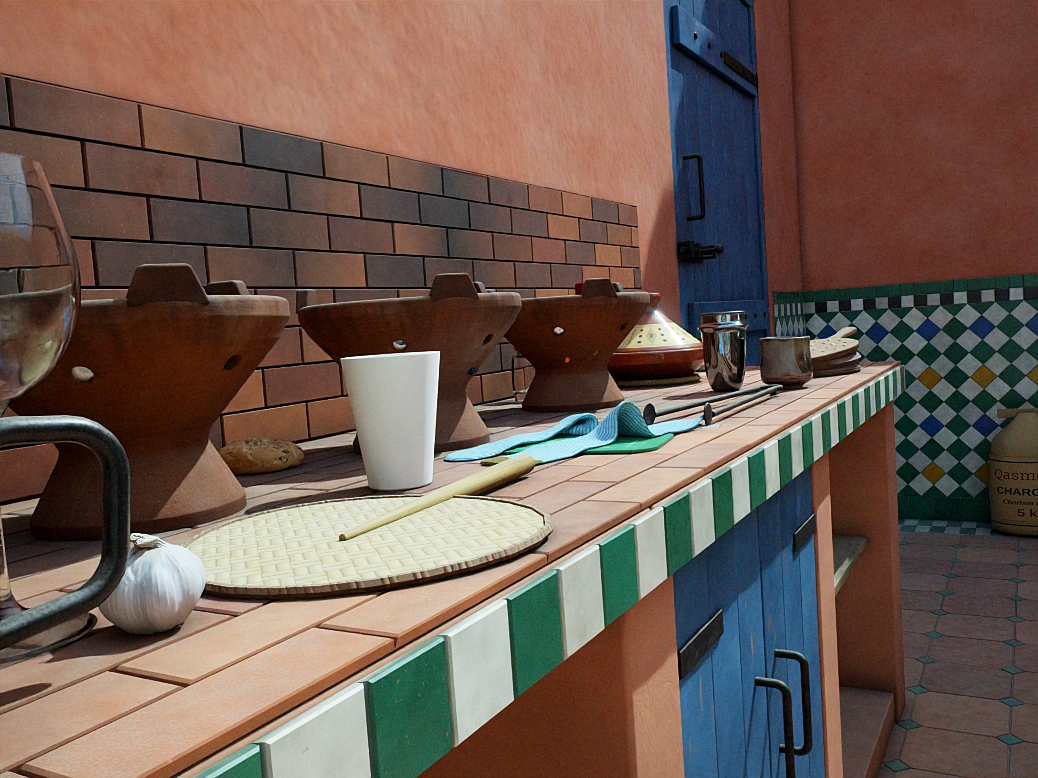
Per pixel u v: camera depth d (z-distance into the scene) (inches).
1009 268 140.09
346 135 52.35
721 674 35.65
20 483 34.77
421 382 30.99
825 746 52.00
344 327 38.68
